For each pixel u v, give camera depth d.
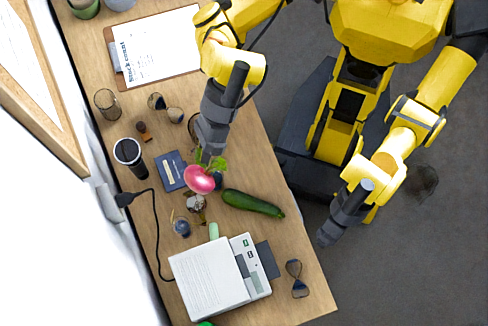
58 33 1.672
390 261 2.430
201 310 1.415
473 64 1.254
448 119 2.485
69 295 0.759
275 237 1.589
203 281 1.422
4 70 0.811
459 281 2.412
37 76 1.026
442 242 2.431
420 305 2.407
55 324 0.658
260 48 2.547
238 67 1.064
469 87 2.496
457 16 1.225
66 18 1.677
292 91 2.522
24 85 0.895
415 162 2.470
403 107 1.269
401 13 1.233
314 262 1.578
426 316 2.402
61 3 1.682
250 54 1.112
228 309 1.488
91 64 1.660
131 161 1.406
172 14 1.662
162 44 1.654
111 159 1.628
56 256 0.768
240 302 1.415
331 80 2.324
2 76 0.787
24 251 0.649
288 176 2.272
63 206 0.916
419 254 2.429
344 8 1.260
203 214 1.582
